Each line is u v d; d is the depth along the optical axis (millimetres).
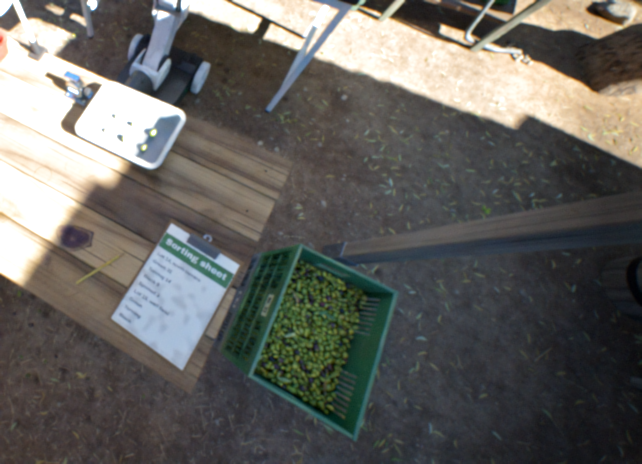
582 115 1637
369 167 1596
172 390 1308
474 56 1792
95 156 731
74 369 1352
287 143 1664
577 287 1365
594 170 1531
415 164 1592
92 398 1312
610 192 1495
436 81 1748
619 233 565
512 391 1250
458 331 1329
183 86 1614
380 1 1963
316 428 1240
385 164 1597
